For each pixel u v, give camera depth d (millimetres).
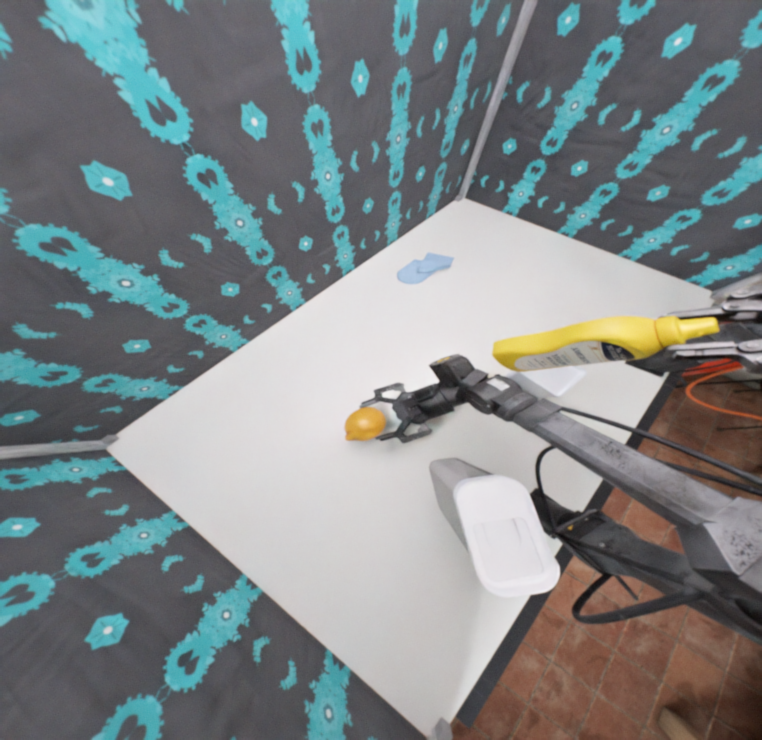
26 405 361
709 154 498
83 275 298
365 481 498
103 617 281
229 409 555
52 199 240
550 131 595
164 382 520
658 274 721
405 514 476
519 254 750
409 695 379
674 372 601
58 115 209
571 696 922
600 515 365
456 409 558
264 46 264
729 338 449
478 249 757
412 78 410
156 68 226
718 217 567
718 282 672
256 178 355
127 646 271
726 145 479
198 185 313
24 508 335
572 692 927
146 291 362
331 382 582
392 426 542
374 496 488
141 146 255
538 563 281
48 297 290
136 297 358
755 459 1260
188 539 437
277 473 503
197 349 517
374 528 466
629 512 1163
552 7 452
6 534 299
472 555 278
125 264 320
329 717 317
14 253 248
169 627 307
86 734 209
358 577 437
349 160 441
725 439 1299
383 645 402
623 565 284
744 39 387
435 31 380
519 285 702
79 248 278
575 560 1088
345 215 534
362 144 435
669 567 240
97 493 417
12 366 315
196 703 262
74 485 407
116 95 222
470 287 698
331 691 346
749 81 413
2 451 373
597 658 964
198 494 487
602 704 914
